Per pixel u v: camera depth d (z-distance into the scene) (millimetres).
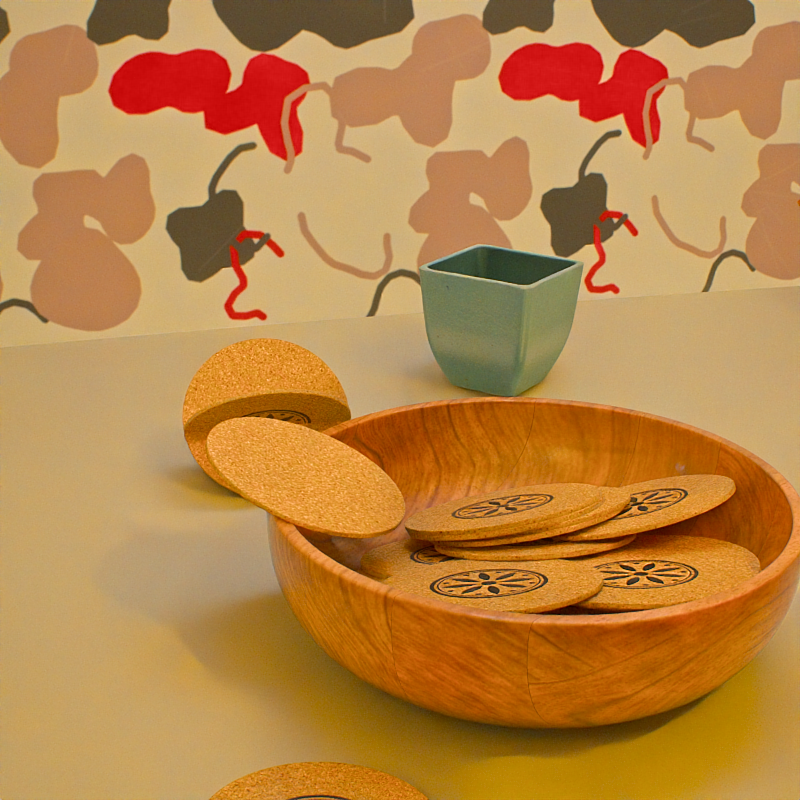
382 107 1144
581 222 1235
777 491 710
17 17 1029
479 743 634
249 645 709
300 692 670
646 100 1214
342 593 611
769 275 1314
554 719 604
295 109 1122
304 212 1154
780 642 719
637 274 1269
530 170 1203
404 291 1205
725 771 614
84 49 1054
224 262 1147
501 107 1175
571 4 1163
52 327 1121
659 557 684
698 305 1259
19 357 1092
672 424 780
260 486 670
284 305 1176
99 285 1121
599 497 726
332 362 1096
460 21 1139
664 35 1198
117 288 1127
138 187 1104
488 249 1078
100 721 641
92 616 730
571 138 1204
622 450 799
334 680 681
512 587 635
